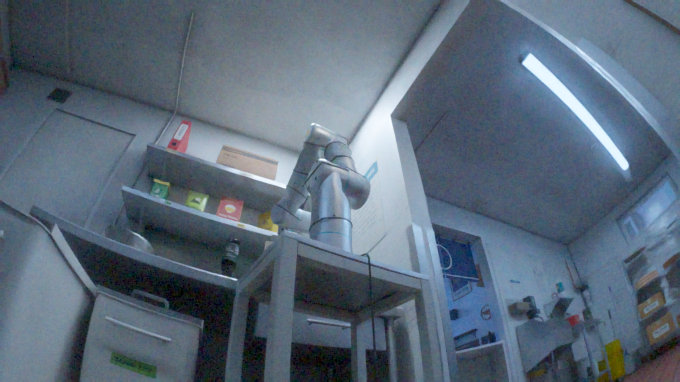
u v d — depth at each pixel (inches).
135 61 70.04
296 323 37.43
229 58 73.85
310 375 56.42
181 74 75.30
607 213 135.57
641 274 101.89
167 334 25.04
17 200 41.68
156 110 82.16
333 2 64.41
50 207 47.49
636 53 18.44
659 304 77.31
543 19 32.33
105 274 36.09
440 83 81.53
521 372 79.18
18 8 41.56
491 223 128.27
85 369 17.50
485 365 88.60
